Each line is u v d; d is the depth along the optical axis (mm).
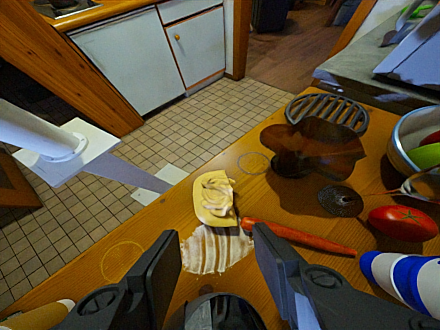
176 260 79
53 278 232
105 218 1092
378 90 354
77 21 778
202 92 1724
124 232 258
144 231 257
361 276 214
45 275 941
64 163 400
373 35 457
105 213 1110
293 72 1817
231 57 1573
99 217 1098
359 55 410
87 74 949
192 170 1245
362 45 433
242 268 225
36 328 164
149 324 50
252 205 269
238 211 265
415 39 275
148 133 1465
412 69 306
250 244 240
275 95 1636
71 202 1164
